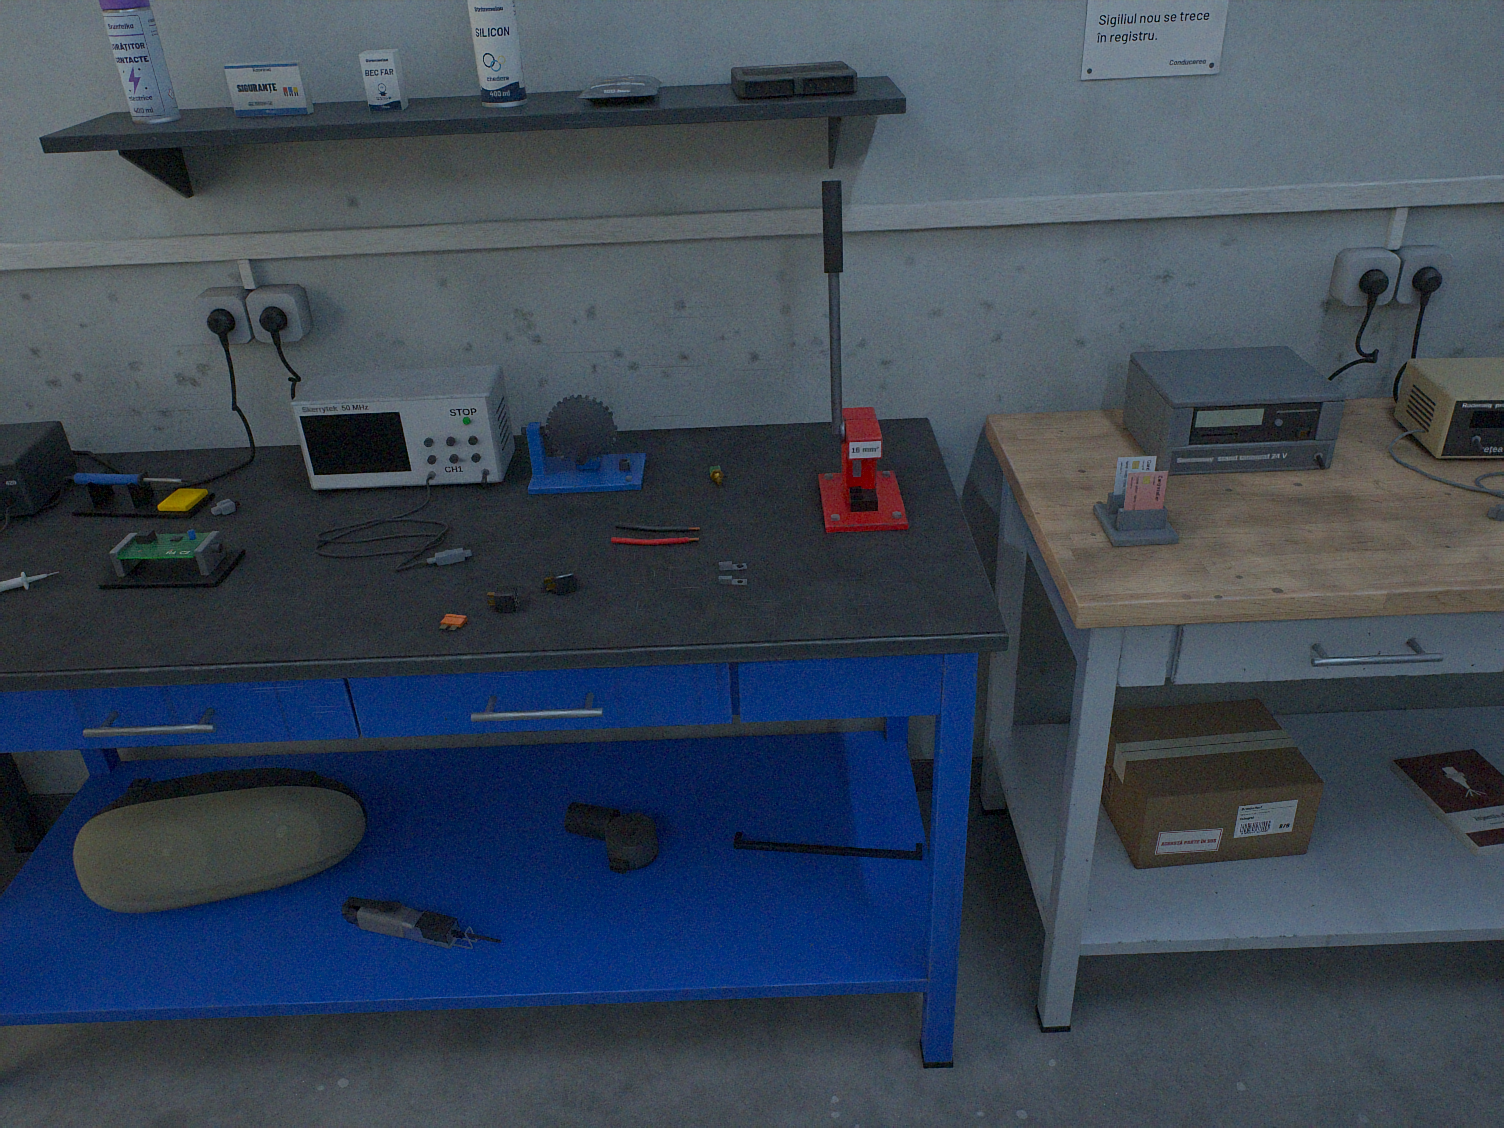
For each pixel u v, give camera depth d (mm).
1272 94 1816
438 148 1844
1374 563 1564
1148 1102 1839
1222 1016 1972
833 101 1609
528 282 1951
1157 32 1768
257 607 1588
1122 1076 1881
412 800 2236
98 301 1960
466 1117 1867
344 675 1480
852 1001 2031
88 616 1587
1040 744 2301
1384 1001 1984
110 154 1844
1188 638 1572
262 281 1946
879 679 1532
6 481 1823
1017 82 1804
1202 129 1841
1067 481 1817
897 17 1757
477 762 2327
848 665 1521
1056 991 1910
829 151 1827
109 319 1975
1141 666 1599
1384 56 1791
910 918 1926
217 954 1922
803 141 1844
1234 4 1753
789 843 2073
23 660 1498
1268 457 1803
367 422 1828
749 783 2237
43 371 2019
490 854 2099
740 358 2020
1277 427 1781
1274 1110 1818
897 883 1995
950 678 1527
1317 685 2374
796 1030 1984
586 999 1831
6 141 1833
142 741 1566
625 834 2052
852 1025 1988
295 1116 1882
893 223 1887
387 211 1891
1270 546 1615
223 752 2432
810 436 2010
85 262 1905
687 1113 1857
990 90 1809
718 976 1839
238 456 2041
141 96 1669
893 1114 1840
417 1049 1983
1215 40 1775
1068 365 2032
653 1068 1931
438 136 1835
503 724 1557
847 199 1889
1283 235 1924
